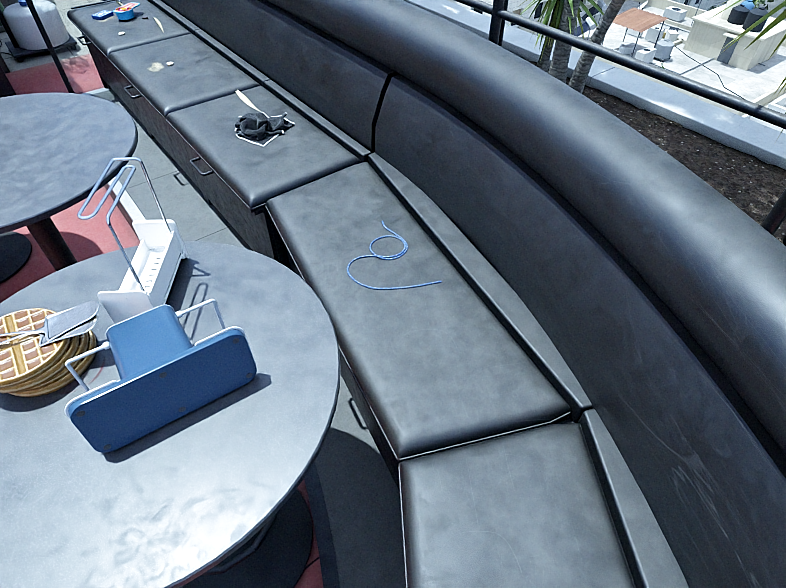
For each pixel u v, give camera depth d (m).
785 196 1.474
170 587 0.727
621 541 0.992
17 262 2.543
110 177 1.446
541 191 1.292
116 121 1.645
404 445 1.103
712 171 2.132
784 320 0.758
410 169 1.747
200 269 1.171
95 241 2.681
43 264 2.559
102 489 0.819
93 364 0.987
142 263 1.133
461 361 1.242
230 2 2.437
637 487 1.032
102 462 0.850
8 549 0.757
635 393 1.024
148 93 2.255
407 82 1.711
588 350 1.143
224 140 1.952
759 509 0.791
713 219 0.896
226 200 2.107
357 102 1.878
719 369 0.910
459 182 1.539
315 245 1.537
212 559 0.748
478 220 1.490
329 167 1.848
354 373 1.255
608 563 0.933
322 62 1.993
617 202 1.028
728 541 0.825
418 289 1.406
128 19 2.831
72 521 0.785
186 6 2.812
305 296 1.113
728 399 0.868
